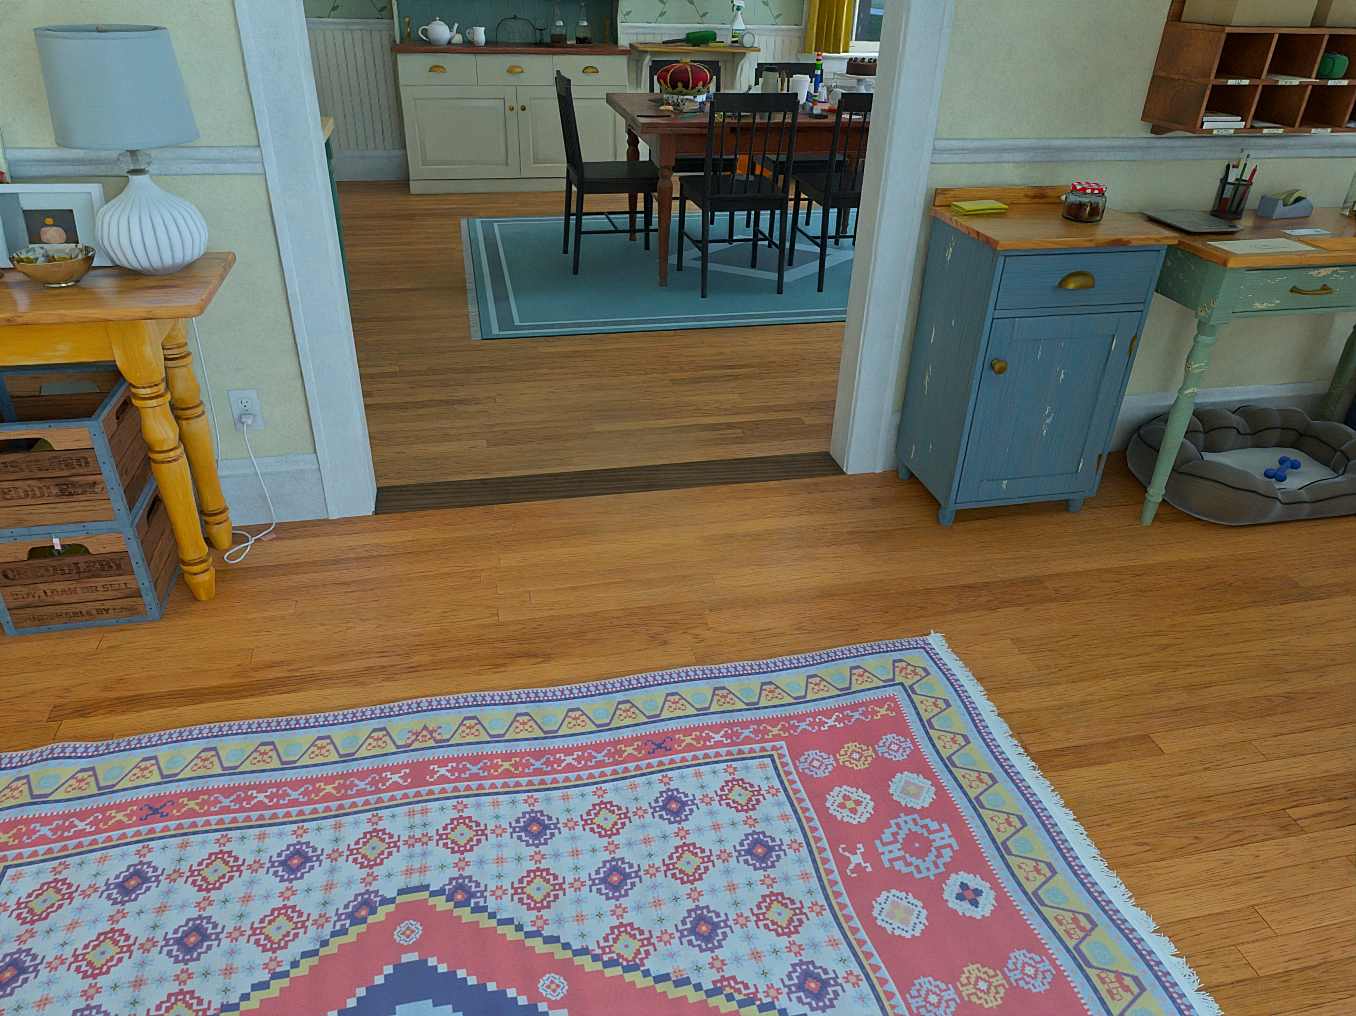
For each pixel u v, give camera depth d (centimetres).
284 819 169.2
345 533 253.9
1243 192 256.8
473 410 323.8
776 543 255.3
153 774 177.5
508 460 292.7
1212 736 195.3
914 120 240.5
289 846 164.2
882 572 244.6
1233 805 179.3
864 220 261.3
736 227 550.4
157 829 166.6
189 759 180.9
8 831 164.9
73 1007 138.5
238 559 240.9
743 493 278.6
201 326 229.7
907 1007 141.8
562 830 168.7
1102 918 155.9
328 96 607.9
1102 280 233.2
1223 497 262.4
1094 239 225.4
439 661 209.4
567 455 296.7
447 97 579.6
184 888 156.3
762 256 498.3
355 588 232.4
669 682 203.7
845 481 286.7
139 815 169.1
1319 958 151.8
